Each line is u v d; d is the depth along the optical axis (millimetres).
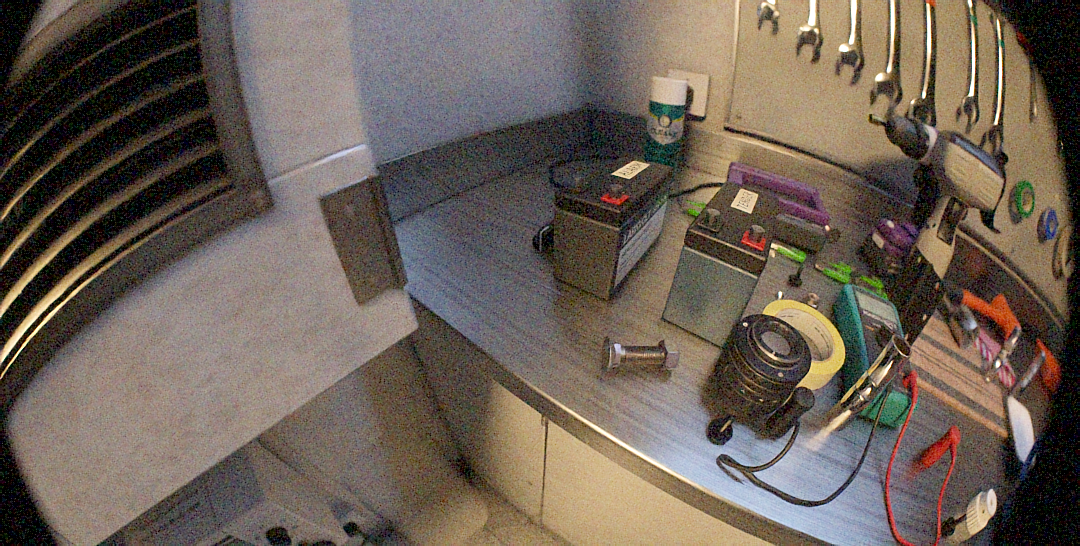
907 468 96
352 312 147
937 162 155
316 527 308
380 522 690
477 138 504
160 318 71
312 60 90
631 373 229
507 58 500
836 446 143
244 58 70
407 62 376
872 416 144
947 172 135
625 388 218
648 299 296
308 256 120
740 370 177
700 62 512
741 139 521
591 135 751
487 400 443
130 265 57
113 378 51
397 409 609
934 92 175
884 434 131
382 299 159
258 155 89
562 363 241
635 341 255
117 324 54
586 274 298
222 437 100
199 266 82
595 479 341
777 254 351
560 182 547
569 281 317
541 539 736
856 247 359
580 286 310
